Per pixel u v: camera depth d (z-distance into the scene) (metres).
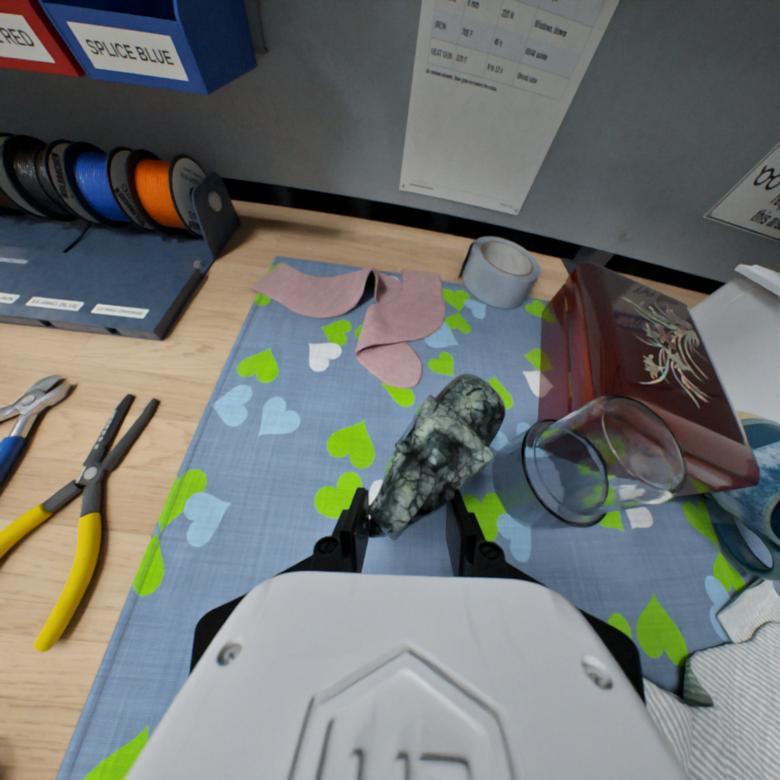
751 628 0.191
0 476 0.167
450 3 0.213
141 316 0.245
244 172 0.335
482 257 0.334
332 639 0.051
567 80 0.249
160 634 0.146
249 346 0.262
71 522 0.166
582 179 0.325
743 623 0.192
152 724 0.127
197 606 0.156
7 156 0.241
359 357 0.272
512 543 0.205
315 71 0.254
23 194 0.258
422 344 0.300
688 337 0.235
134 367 0.232
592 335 0.226
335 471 0.214
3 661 0.128
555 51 0.233
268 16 0.223
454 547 0.115
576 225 0.376
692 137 0.278
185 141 0.304
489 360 0.303
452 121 0.284
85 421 0.201
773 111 0.251
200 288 0.295
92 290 0.252
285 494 0.199
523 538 0.209
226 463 0.203
